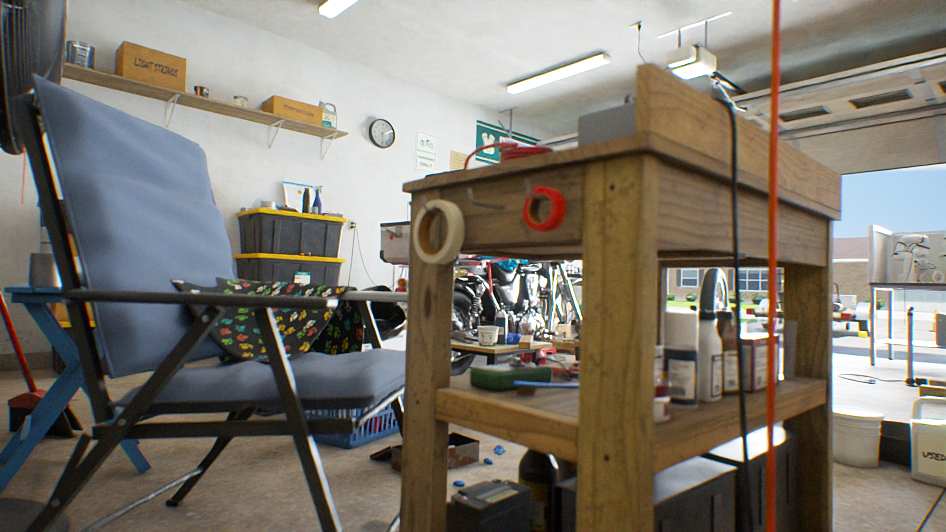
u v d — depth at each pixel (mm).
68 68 3650
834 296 10722
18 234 3659
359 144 5440
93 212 1057
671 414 797
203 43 4450
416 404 965
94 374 1023
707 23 4434
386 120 5610
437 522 934
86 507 1526
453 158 6294
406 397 987
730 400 917
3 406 2650
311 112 4774
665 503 785
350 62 5377
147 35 4179
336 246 4656
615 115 788
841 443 2133
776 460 1086
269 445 2128
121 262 1091
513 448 2181
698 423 760
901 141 5609
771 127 657
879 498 1782
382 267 5620
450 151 6263
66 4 1389
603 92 6026
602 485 681
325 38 4906
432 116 6086
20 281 3664
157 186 1279
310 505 1572
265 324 942
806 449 1207
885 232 5642
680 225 731
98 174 1103
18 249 3658
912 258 5104
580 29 4588
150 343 1080
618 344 673
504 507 984
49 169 1066
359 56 5269
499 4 4222
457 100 6344
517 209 811
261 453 2028
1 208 3602
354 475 1824
